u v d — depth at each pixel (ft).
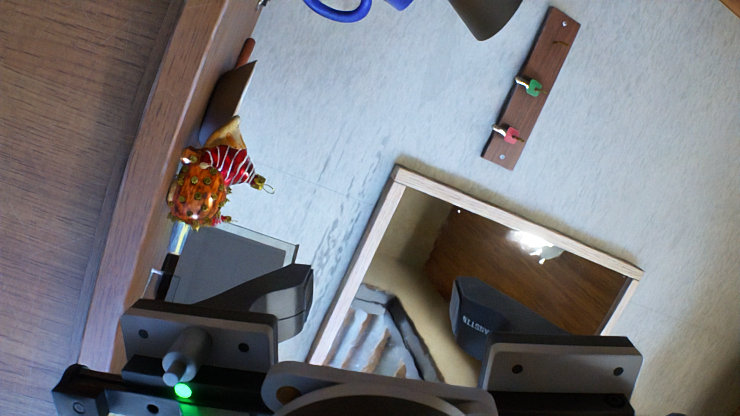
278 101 2.180
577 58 2.409
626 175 2.707
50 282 0.986
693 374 3.482
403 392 0.309
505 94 2.392
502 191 2.563
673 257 3.005
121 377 0.402
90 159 0.926
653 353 3.271
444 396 0.336
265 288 0.551
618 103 2.544
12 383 1.040
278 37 2.089
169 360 0.360
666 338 3.252
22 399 1.133
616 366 0.389
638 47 2.461
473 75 2.327
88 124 0.904
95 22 0.846
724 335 3.419
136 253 0.951
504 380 0.397
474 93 2.358
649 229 2.877
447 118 2.371
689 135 2.721
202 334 0.389
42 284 0.983
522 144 2.455
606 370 0.390
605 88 2.498
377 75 2.234
